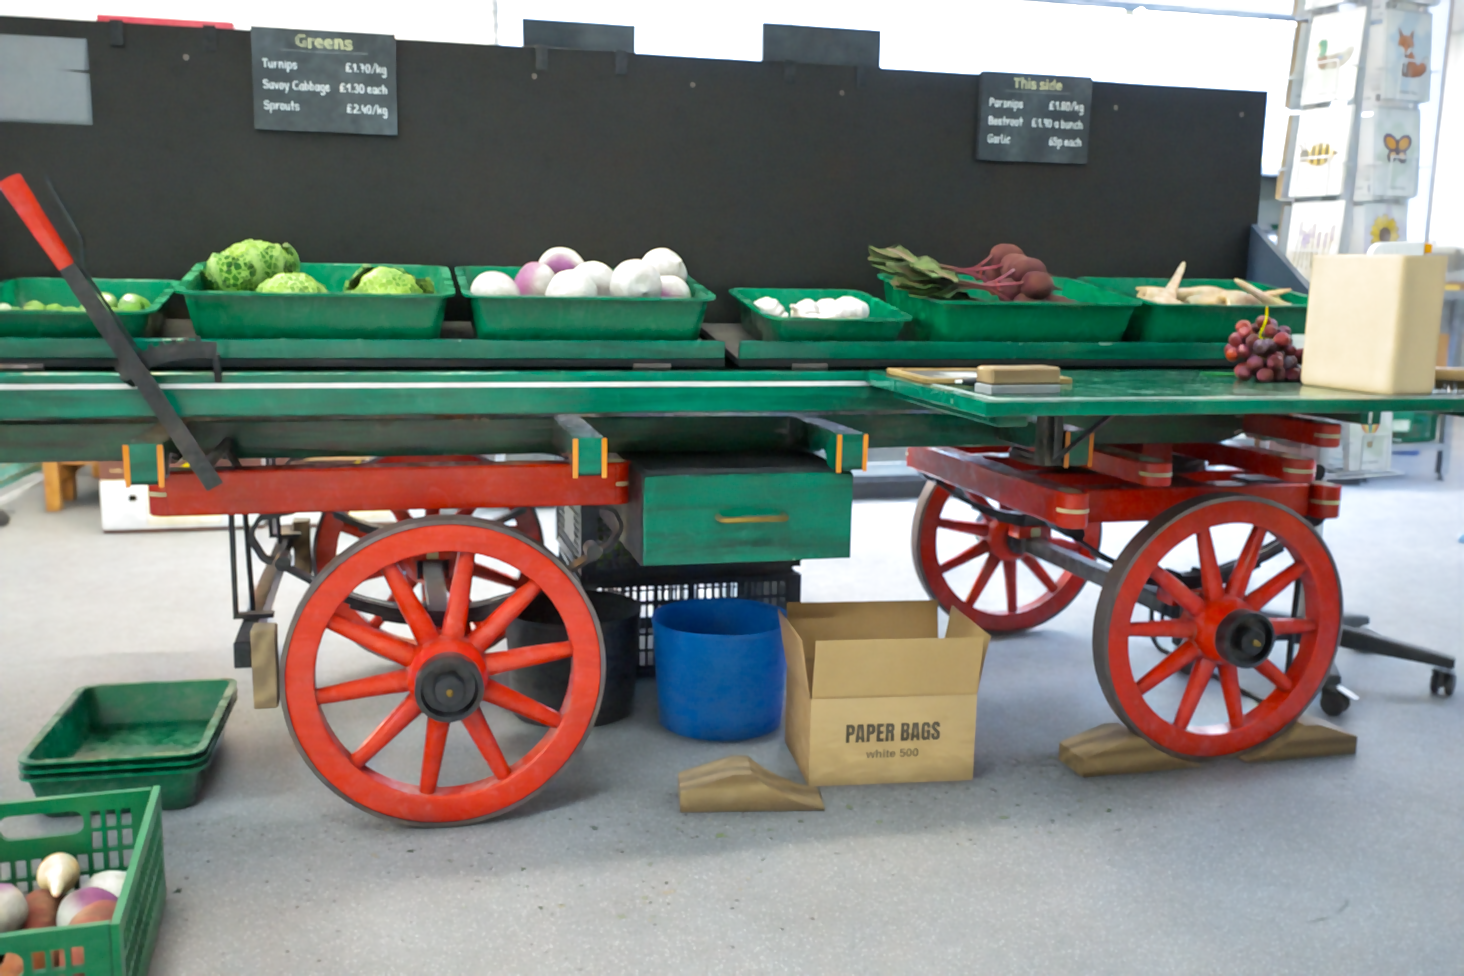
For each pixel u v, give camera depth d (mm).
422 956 1690
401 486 2079
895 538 4398
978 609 3221
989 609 3490
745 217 2375
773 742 2479
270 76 2124
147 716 2426
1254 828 2130
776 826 2105
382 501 2075
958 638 2240
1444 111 10887
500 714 2606
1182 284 2559
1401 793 2287
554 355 2015
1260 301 2347
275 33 2115
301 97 2141
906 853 2015
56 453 2062
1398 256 1828
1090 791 2271
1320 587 2420
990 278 2335
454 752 2399
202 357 1825
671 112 2310
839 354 2129
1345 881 1948
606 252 2323
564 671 2501
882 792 2250
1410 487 5685
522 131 2253
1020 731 2562
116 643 3039
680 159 2328
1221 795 2264
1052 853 2025
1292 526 2382
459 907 1821
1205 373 2182
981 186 2478
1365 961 1720
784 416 2352
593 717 2108
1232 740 2428
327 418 2177
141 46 2085
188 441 1827
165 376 1839
